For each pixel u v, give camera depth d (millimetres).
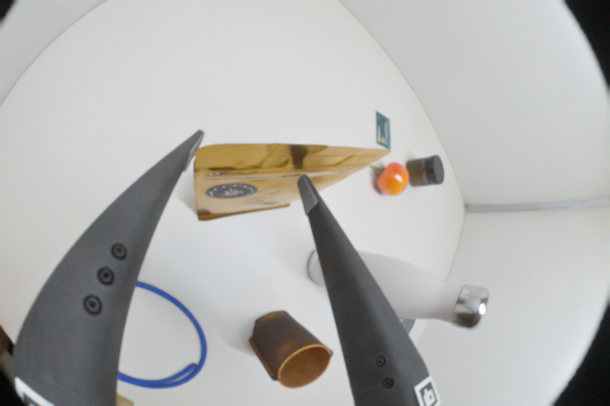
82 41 151
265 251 289
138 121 216
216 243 259
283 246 302
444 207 568
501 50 223
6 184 90
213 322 246
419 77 478
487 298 100
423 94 513
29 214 123
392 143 439
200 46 254
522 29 125
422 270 172
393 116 453
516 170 404
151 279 215
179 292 230
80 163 175
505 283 375
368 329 53
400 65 489
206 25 257
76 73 158
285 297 298
